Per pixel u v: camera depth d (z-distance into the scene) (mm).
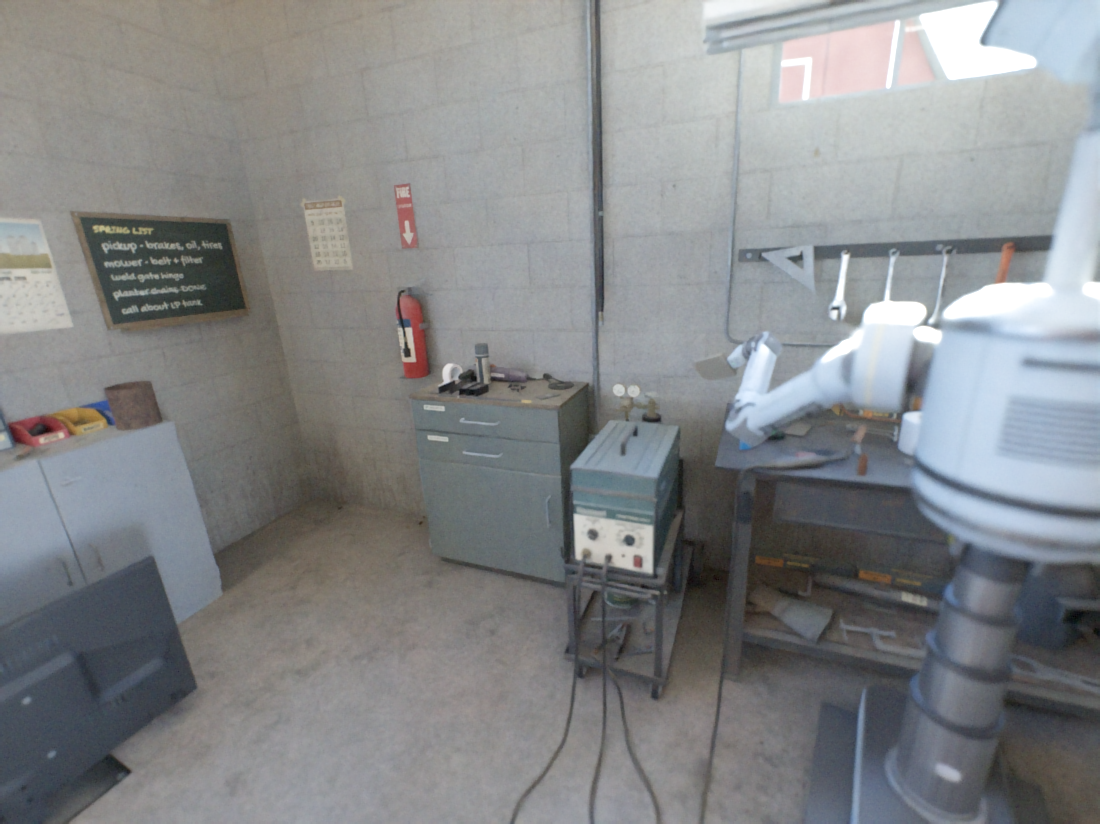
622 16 1860
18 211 1914
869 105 1672
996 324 770
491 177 2233
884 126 1674
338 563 2586
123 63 2192
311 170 2581
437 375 2673
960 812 1088
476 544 2374
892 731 1309
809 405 1138
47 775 1408
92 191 2121
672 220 2007
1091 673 1484
